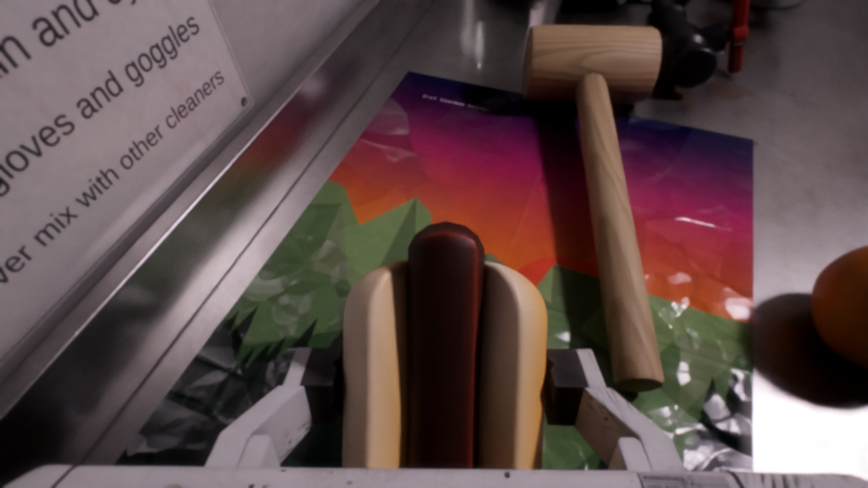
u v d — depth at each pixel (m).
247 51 0.302
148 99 0.241
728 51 0.444
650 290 0.289
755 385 0.252
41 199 0.205
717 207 0.327
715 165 0.352
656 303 0.283
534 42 0.359
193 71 0.263
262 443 0.116
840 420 0.239
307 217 0.336
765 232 0.314
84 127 0.214
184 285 0.276
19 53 0.183
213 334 0.282
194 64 0.263
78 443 0.235
